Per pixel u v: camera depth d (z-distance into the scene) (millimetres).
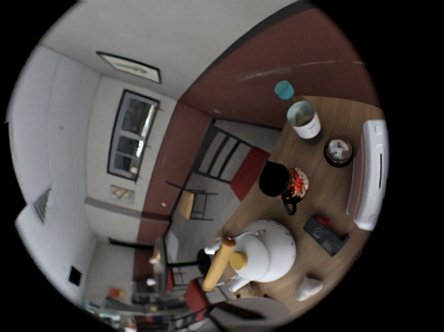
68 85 857
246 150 1397
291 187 176
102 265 2295
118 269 2519
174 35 323
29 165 482
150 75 978
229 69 462
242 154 1447
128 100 1921
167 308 661
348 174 112
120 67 897
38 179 650
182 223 2456
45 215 697
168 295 1669
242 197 712
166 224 3063
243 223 351
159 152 2455
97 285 1457
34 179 570
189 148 2609
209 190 1907
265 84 434
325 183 163
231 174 1531
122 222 2633
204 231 1617
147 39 377
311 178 201
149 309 568
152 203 2945
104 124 1893
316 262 98
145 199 2834
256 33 192
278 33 151
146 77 1094
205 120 2451
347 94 135
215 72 550
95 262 2224
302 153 241
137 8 167
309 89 271
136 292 1821
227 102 1013
